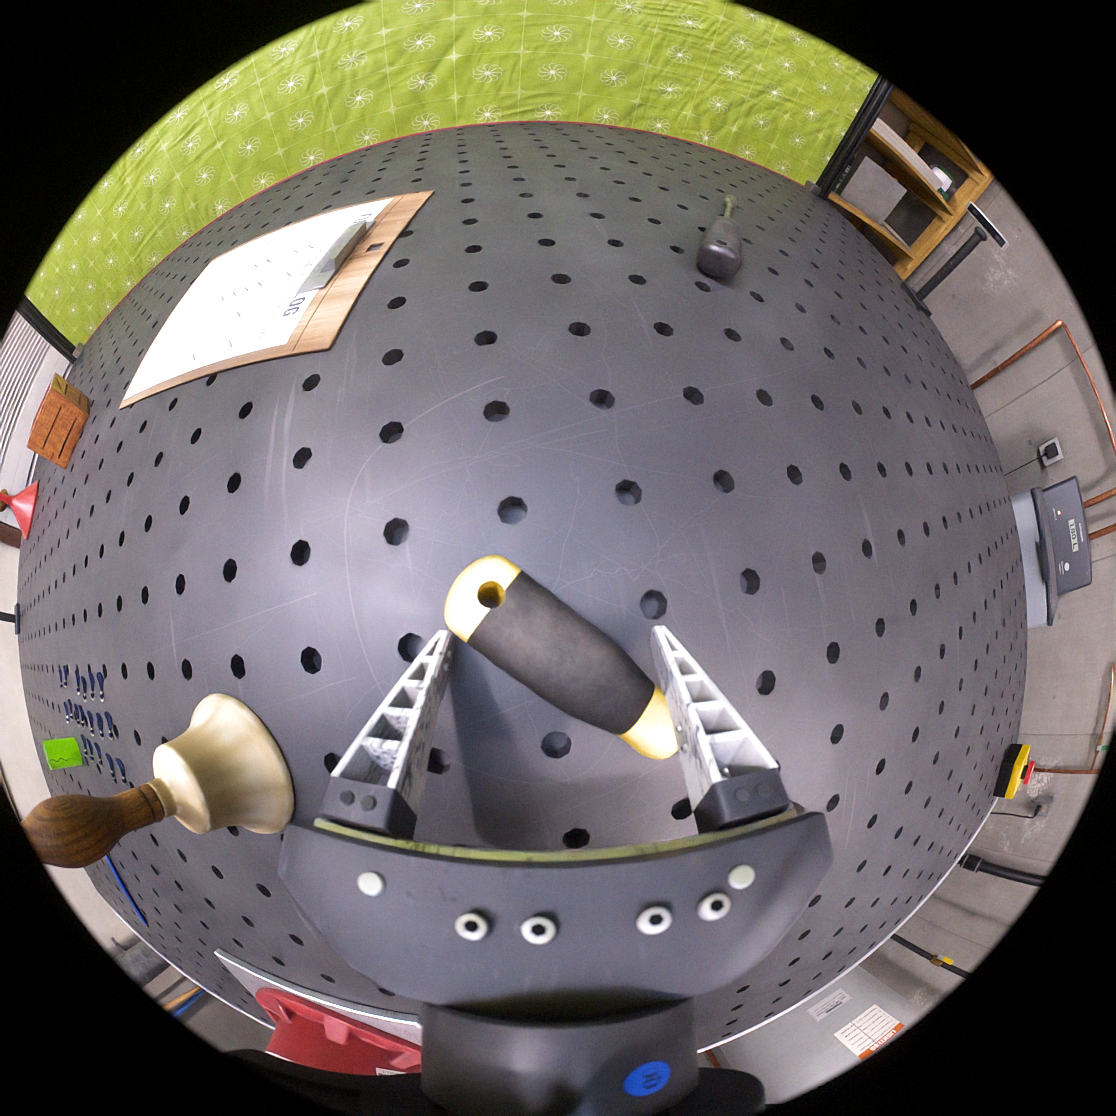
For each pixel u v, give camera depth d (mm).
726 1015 97
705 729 106
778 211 264
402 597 151
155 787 61
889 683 158
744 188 266
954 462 203
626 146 266
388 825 68
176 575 141
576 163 236
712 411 176
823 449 180
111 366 164
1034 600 250
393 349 172
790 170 308
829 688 155
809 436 180
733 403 179
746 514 167
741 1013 96
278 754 129
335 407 164
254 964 79
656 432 171
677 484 167
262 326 169
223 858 110
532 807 139
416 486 159
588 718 123
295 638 144
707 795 78
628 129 300
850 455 182
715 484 182
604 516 162
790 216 262
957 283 356
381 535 154
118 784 98
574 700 120
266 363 167
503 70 150
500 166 226
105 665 123
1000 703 164
